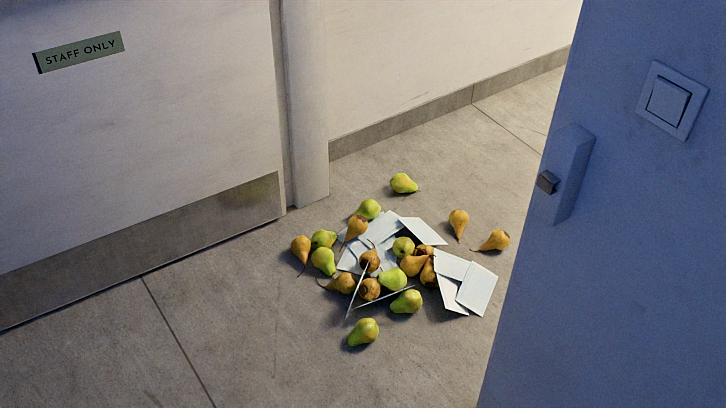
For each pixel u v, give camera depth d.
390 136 2.625
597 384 1.284
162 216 1.981
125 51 1.607
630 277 1.100
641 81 0.935
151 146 1.811
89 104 1.640
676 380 1.102
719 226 0.919
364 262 2.063
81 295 1.996
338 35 2.179
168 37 1.646
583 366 1.299
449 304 1.976
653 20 0.883
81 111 1.639
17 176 1.652
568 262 1.217
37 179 1.686
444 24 2.433
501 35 2.658
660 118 0.923
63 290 1.947
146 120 1.754
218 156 1.959
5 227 1.720
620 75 0.961
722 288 0.954
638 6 0.893
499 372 1.584
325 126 2.159
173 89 1.742
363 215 2.247
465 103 2.777
